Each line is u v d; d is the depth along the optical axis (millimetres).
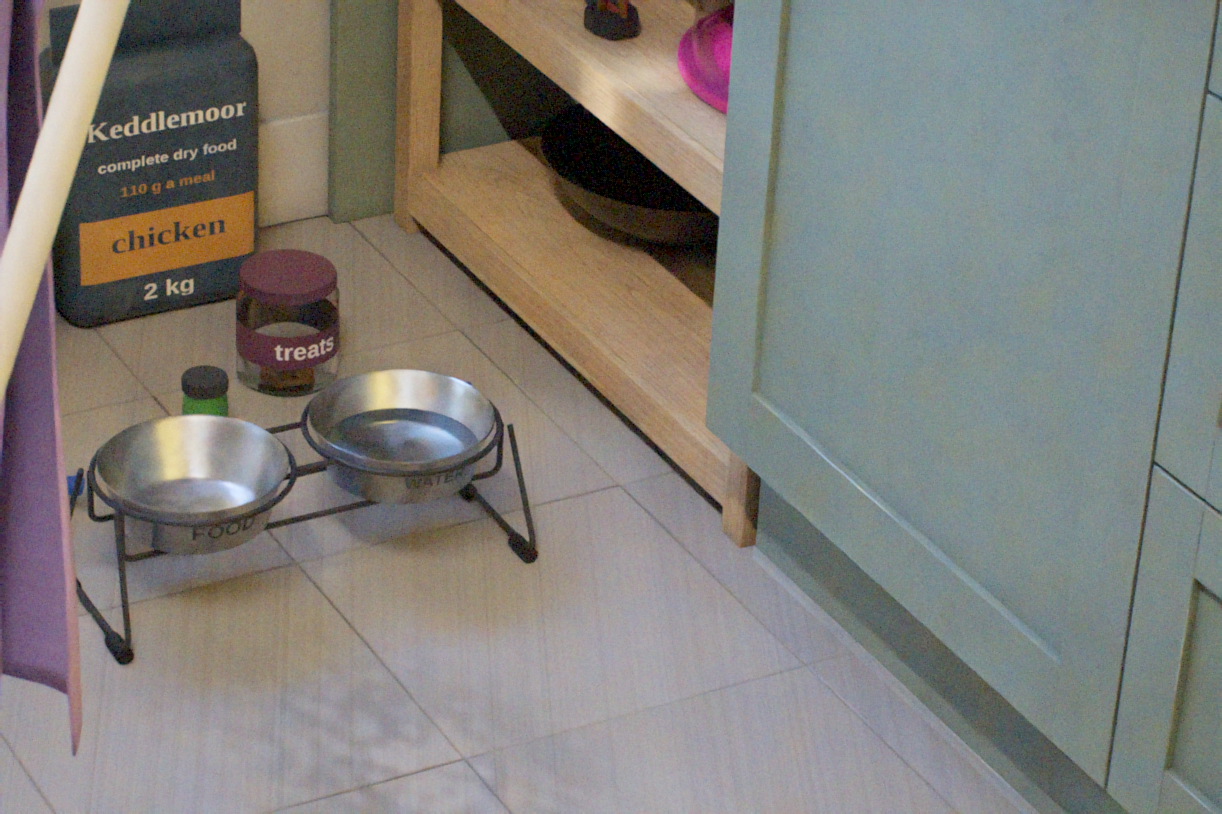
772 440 3034
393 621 3124
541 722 3001
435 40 3672
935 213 2748
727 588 3197
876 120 2797
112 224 3499
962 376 2762
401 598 3157
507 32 3462
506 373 3519
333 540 3236
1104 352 2571
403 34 3674
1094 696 2675
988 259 2696
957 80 2683
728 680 3069
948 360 2775
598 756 2962
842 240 2880
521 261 3575
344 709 3004
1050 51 2568
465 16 3740
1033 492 2706
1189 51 2411
